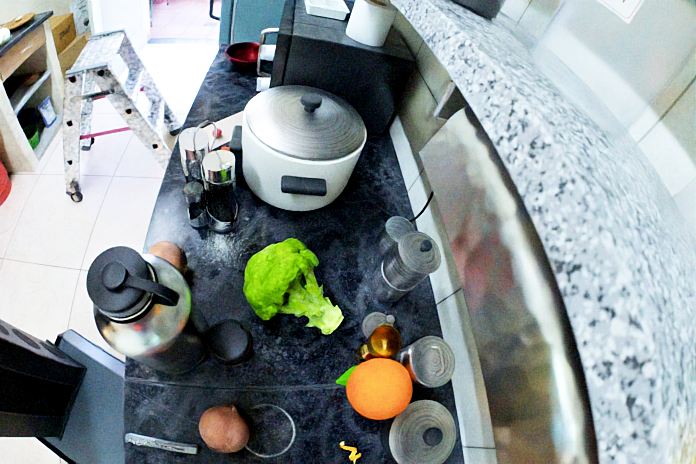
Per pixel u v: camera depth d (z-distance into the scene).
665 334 0.061
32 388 0.448
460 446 0.446
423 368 0.419
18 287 0.918
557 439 0.117
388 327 0.456
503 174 0.201
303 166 0.496
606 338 0.071
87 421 0.626
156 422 0.345
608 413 0.062
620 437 0.054
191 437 0.352
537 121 0.106
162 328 0.264
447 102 0.266
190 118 0.700
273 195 0.567
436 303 0.603
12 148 1.043
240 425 0.339
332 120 0.539
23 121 1.298
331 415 0.434
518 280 0.173
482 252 0.204
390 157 0.820
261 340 0.473
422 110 0.698
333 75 0.663
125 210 1.354
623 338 0.065
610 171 0.112
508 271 0.181
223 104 0.761
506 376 0.163
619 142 0.165
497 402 0.162
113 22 1.516
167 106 1.517
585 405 0.114
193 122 0.695
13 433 0.335
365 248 0.633
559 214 0.097
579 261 0.086
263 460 0.365
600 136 0.143
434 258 0.471
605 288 0.075
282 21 0.601
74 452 0.542
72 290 1.046
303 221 0.626
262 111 0.511
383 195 0.731
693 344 0.066
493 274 0.191
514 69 0.143
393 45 0.677
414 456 0.363
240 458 0.357
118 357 0.935
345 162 0.529
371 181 0.746
